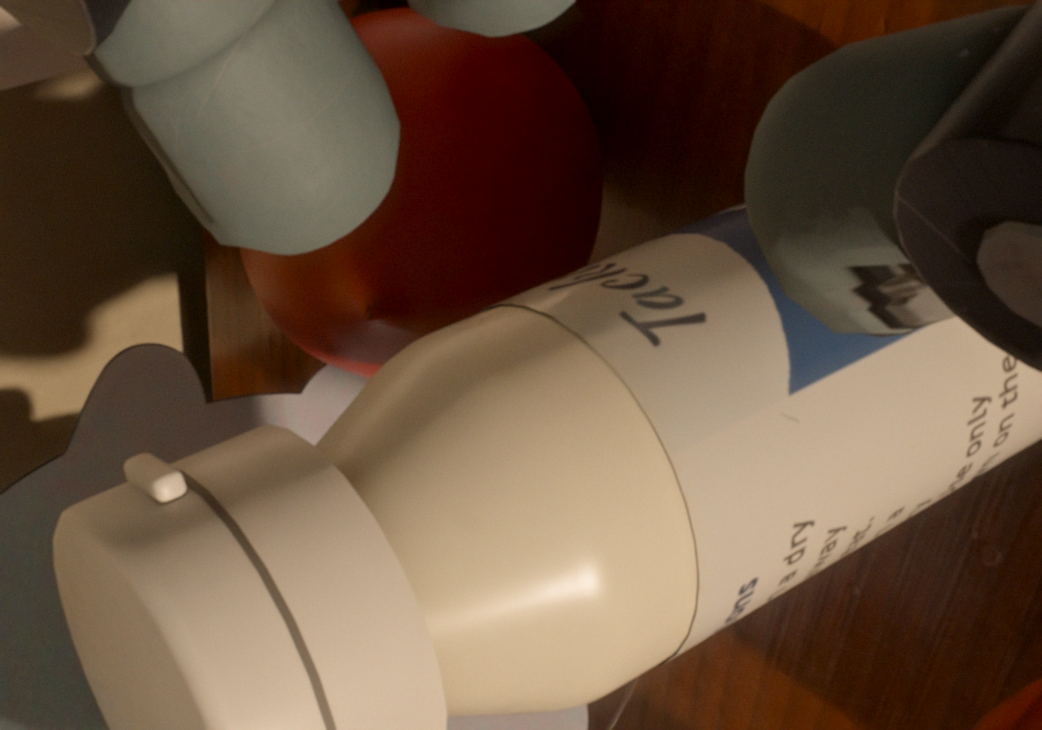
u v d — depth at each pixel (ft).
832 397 0.517
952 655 0.756
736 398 0.499
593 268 0.546
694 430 0.488
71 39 0.248
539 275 0.700
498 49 0.721
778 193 0.270
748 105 0.734
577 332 0.499
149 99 0.255
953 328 0.548
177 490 0.441
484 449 0.470
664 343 0.501
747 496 0.497
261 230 0.275
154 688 0.441
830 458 0.517
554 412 0.475
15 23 0.715
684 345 0.502
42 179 1.336
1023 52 0.223
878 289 0.269
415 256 0.666
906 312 0.272
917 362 0.538
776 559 0.517
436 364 0.495
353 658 0.430
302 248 0.283
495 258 0.679
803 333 0.519
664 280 0.525
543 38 0.846
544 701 0.498
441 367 0.493
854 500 0.531
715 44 0.737
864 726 0.834
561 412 0.475
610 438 0.476
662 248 0.550
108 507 0.442
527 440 0.469
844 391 0.520
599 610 0.473
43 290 1.407
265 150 0.262
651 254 0.545
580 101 0.756
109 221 1.408
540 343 0.495
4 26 0.713
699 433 0.489
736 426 0.496
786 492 0.507
